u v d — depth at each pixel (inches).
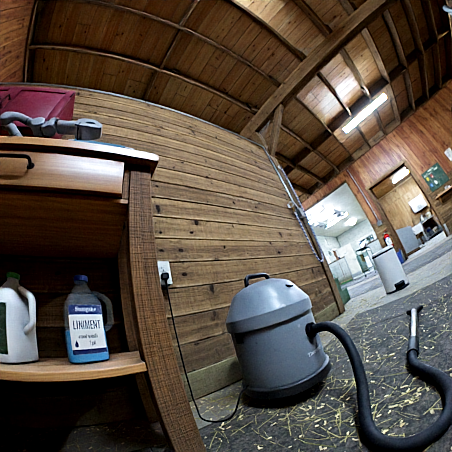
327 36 59.52
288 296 23.22
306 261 66.51
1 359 6.68
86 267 26.70
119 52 56.50
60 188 13.99
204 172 57.73
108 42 49.39
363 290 99.65
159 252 36.56
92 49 47.33
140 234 17.84
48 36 30.11
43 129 19.15
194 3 41.58
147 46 59.20
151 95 85.26
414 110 109.87
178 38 55.86
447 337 11.29
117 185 18.13
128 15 41.14
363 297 75.80
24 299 12.37
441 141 94.56
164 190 45.07
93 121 24.07
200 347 31.41
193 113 104.85
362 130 145.12
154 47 60.91
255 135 106.59
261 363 20.13
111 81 68.63
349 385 16.08
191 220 45.40
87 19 33.94
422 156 114.45
